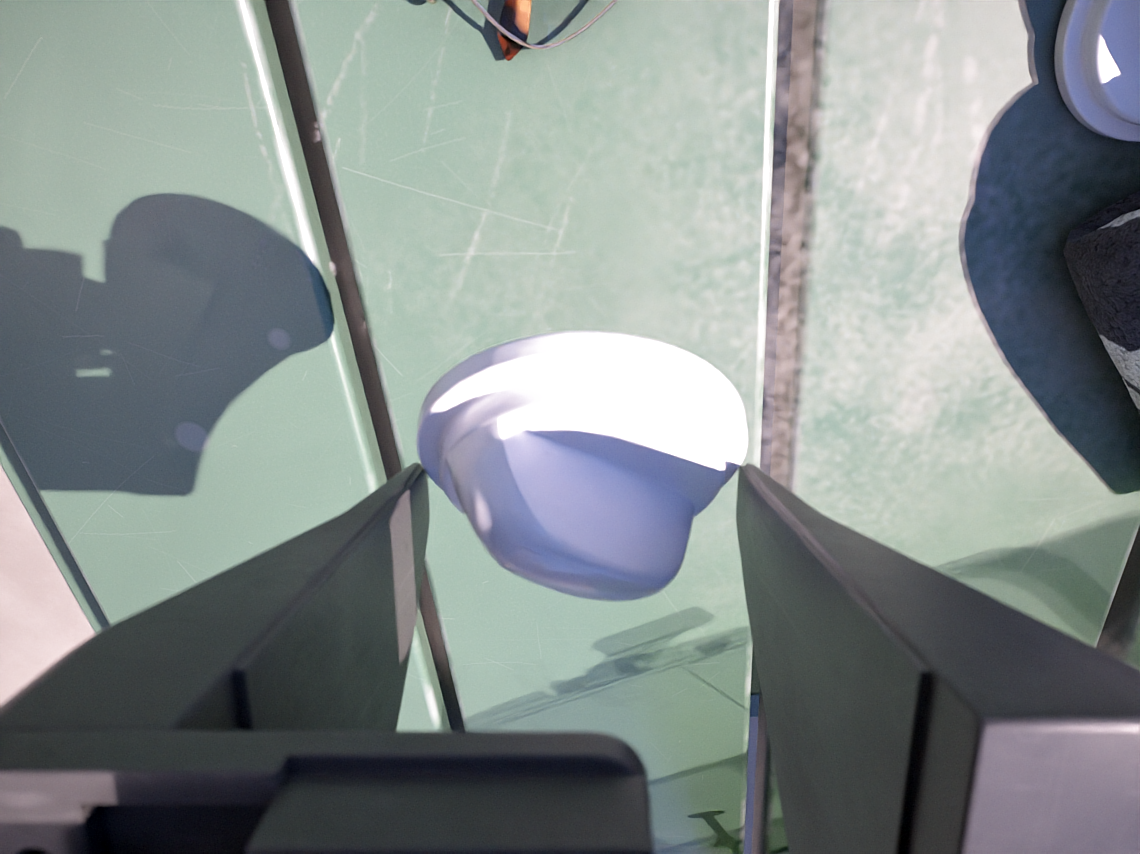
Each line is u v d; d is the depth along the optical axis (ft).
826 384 0.819
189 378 0.837
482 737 0.198
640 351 0.357
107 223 0.751
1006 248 0.740
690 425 0.372
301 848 0.167
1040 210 0.720
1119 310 0.673
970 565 0.940
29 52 0.675
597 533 0.379
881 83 0.669
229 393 0.845
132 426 0.870
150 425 0.869
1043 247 0.738
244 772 0.184
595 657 1.038
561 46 0.661
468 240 0.750
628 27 0.652
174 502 0.924
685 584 0.968
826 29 0.650
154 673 0.227
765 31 0.651
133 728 0.201
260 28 0.672
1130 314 0.667
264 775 0.185
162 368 0.831
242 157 0.716
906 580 0.291
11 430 0.877
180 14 0.656
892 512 0.902
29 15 0.660
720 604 0.983
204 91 0.687
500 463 0.357
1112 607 1.024
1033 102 0.673
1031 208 0.720
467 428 0.375
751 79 0.670
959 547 0.926
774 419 0.948
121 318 0.802
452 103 0.687
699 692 1.068
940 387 0.817
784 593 0.362
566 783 0.188
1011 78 0.664
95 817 0.193
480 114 0.691
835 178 0.711
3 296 0.793
